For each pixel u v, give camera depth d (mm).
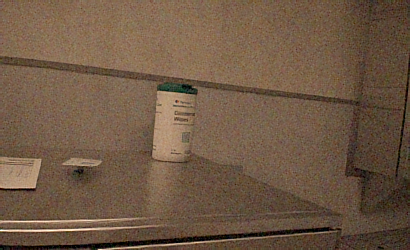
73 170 736
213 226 513
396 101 1411
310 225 589
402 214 1783
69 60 1070
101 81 1114
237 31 1293
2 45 989
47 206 491
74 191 582
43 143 1061
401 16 1399
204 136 1279
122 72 1135
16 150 892
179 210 536
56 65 1054
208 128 1282
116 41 1122
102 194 581
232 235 547
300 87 1433
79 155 919
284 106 1409
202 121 1270
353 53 1532
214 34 1257
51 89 1056
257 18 1321
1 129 1010
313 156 1495
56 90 1063
